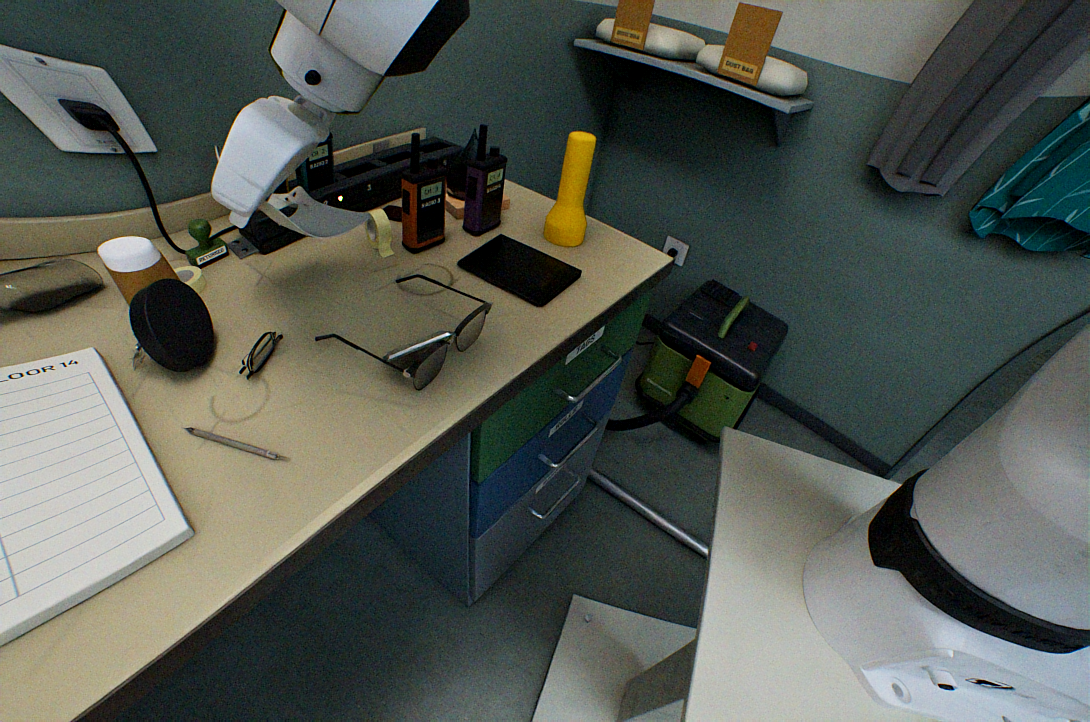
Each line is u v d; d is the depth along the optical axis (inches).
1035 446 9.23
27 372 15.47
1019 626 10.19
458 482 26.06
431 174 23.01
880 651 12.56
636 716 30.38
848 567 13.86
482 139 23.90
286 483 14.88
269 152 11.62
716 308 54.46
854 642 13.26
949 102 33.58
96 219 21.47
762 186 51.63
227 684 31.91
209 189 25.29
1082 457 8.85
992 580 10.00
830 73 40.47
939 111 34.12
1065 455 8.95
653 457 56.38
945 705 12.84
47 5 18.72
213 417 16.05
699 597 44.42
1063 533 8.79
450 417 18.17
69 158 20.42
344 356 19.49
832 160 44.82
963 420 71.62
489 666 37.12
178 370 16.46
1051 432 9.20
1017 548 9.40
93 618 10.99
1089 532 8.58
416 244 25.19
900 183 38.83
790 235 52.59
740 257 58.37
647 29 39.23
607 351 28.66
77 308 18.87
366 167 29.31
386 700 33.39
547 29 40.59
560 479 38.28
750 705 12.41
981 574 10.12
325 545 14.62
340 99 12.95
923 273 44.35
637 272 27.59
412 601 40.13
